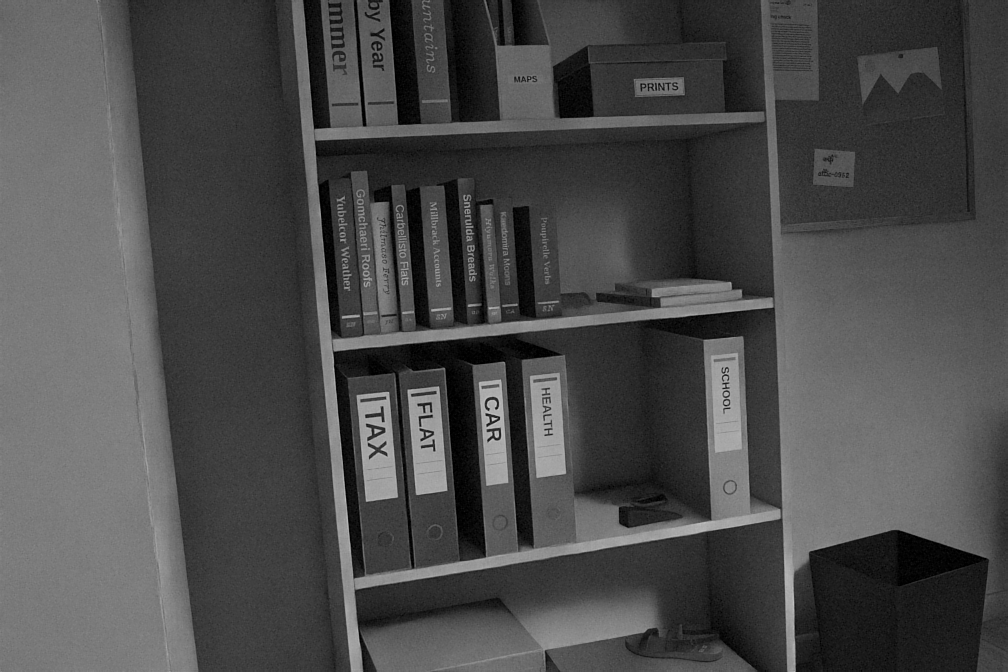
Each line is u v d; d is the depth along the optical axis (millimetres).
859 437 2196
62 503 1205
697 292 1714
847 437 2187
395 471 1582
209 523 1824
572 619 2006
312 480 1870
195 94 1755
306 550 1878
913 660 1857
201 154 1767
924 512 2263
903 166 2155
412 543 1599
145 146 1739
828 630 2013
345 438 1660
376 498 1577
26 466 1191
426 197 1575
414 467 1588
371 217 1562
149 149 1742
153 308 1648
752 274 1798
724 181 1863
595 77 1659
